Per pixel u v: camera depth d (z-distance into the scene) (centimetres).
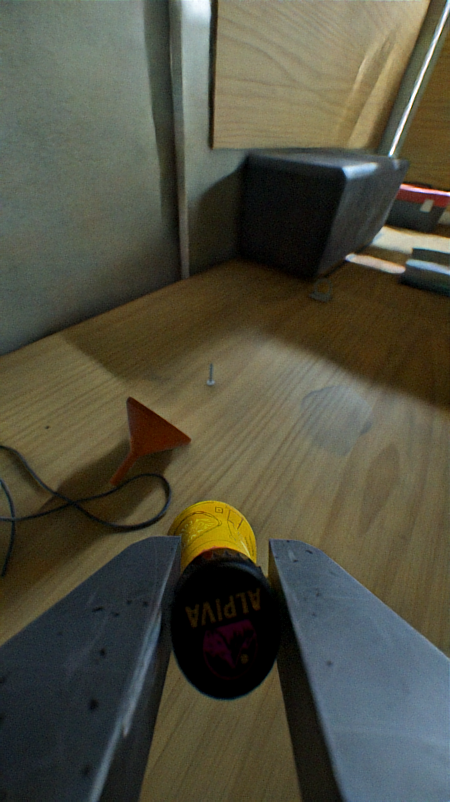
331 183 71.6
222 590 6.1
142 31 51.0
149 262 77.6
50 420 43.5
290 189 78.1
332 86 98.7
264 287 85.0
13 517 31.6
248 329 66.9
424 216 145.6
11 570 29.2
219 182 78.6
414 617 28.6
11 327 57.1
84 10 43.7
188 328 65.4
